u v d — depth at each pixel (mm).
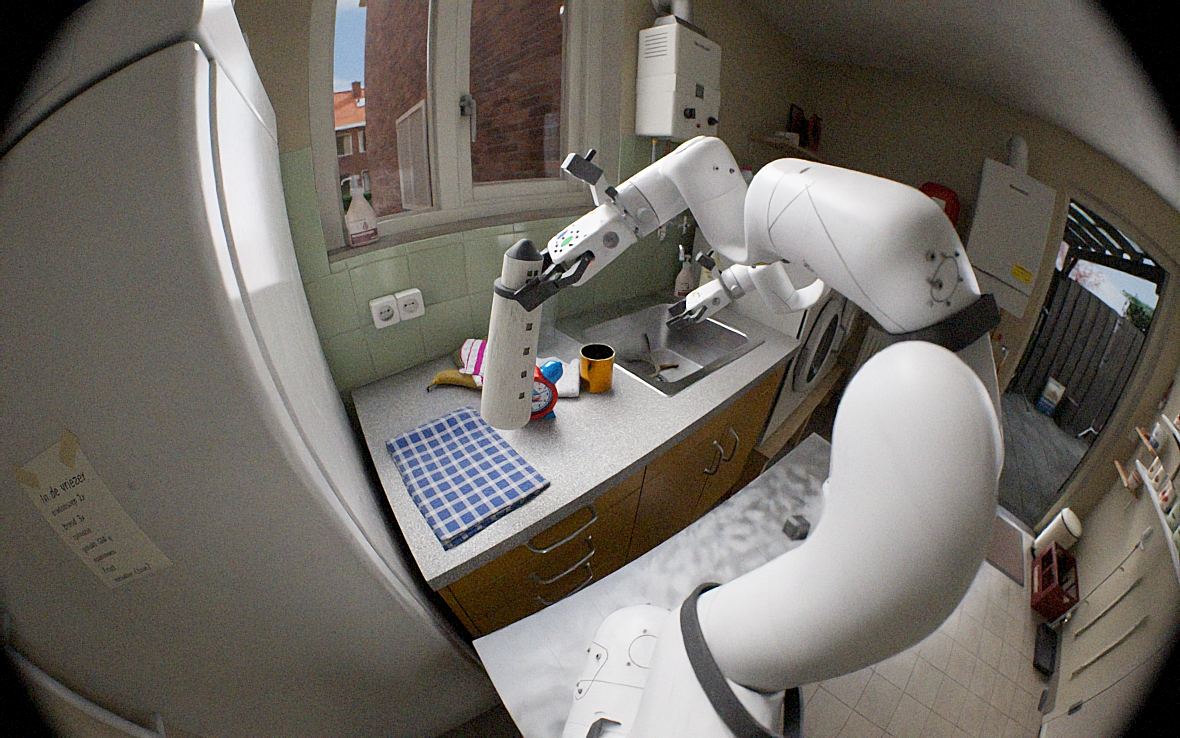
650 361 1352
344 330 768
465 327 1001
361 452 788
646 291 1445
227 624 198
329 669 322
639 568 623
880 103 1253
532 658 474
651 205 406
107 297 77
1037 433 1927
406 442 676
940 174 1182
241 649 215
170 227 98
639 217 402
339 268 693
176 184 90
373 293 779
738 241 368
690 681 159
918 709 636
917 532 83
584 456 690
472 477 627
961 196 1132
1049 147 504
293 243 591
